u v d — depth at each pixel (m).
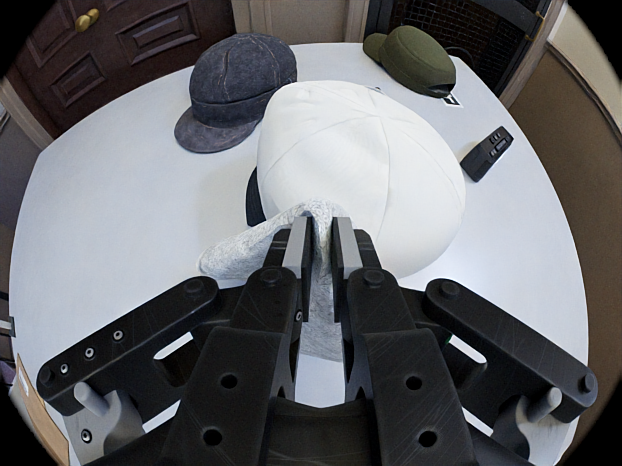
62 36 0.186
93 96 0.480
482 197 0.319
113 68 0.435
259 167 0.200
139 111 0.389
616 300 0.272
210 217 0.298
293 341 0.060
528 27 0.343
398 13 1.159
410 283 0.271
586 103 0.325
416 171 0.145
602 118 0.261
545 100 0.578
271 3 0.405
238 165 0.328
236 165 0.328
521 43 0.440
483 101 0.426
